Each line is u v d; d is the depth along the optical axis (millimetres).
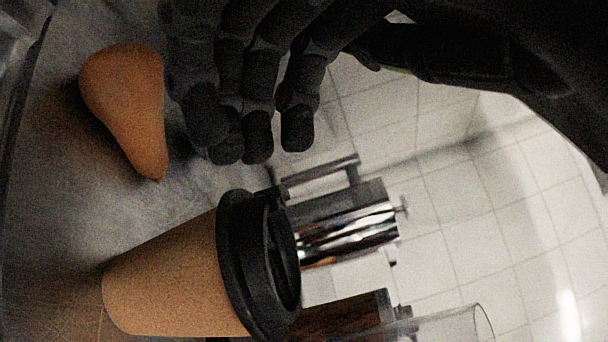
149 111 237
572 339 556
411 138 765
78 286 184
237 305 155
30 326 142
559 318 590
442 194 811
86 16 264
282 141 141
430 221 803
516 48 58
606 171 408
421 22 87
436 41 82
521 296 652
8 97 180
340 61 493
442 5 66
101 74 205
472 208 770
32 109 186
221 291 163
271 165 716
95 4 282
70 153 212
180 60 90
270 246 198
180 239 185
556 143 718
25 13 190
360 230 432
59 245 181
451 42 76
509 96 651
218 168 464
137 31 351
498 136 794
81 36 252
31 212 168
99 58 207
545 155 724
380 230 426
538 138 744
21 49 197
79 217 205
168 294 176
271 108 135
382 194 432
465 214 772
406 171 867
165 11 84
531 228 691
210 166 440
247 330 160
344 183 921
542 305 621
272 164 713
